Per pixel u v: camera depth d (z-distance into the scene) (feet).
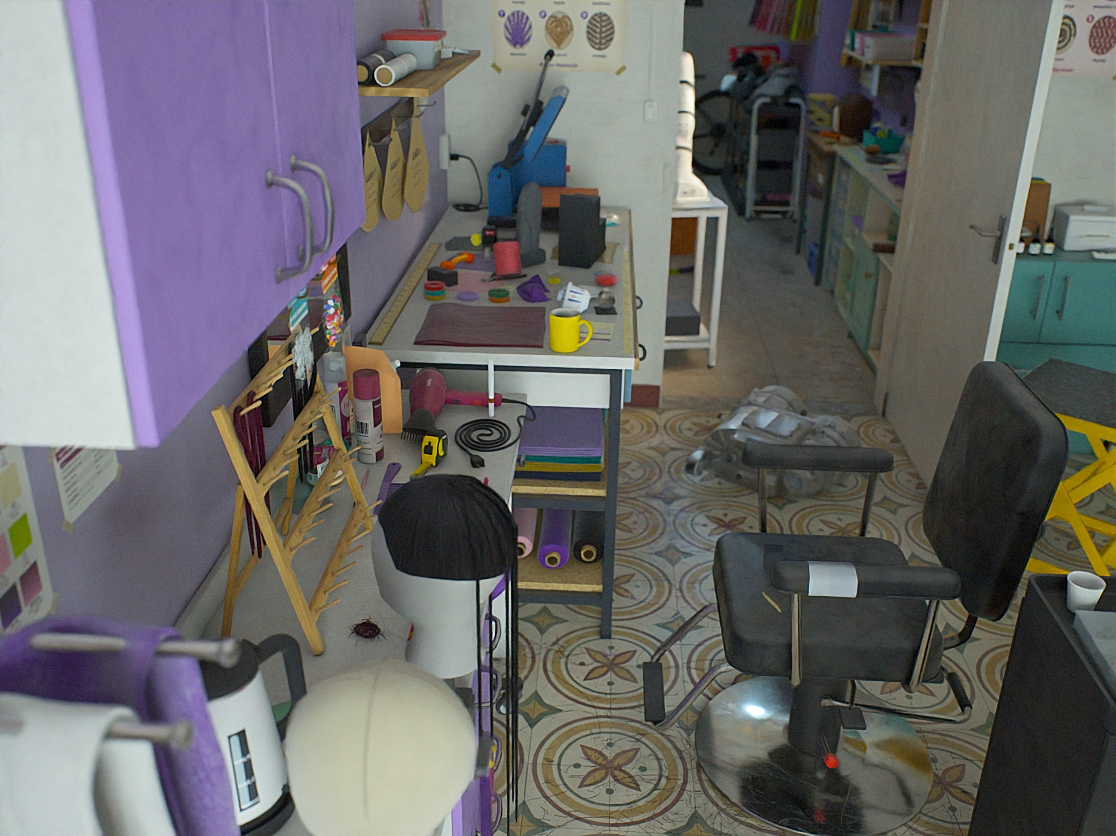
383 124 9.563
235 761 4.161
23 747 2.482
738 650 7.387
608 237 12.311
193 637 5.457
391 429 7.889
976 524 7.277
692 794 8.151
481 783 3.492
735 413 12.950
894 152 18.388
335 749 3.285
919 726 8.904
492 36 13.064
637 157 13.565
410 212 11.334
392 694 3.337
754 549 8.332
